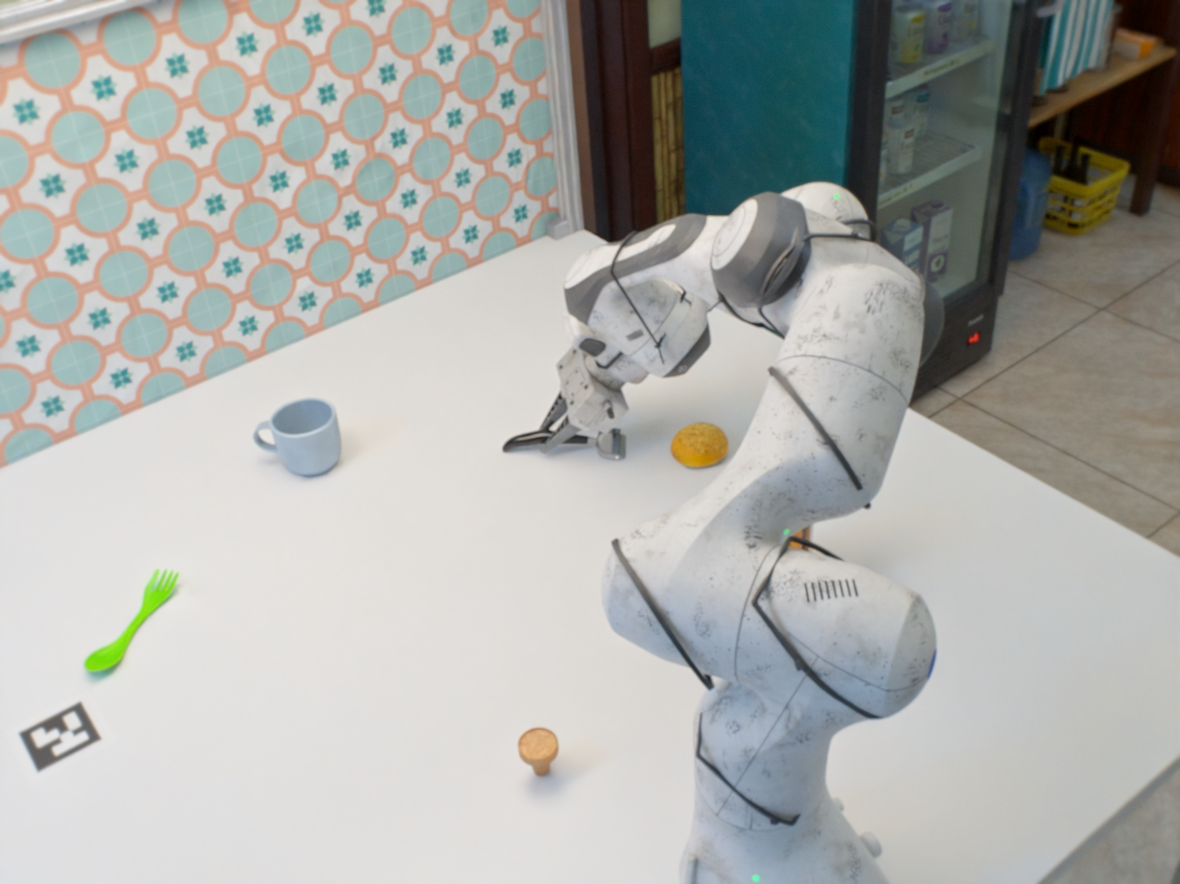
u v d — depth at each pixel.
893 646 0.878
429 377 1.857
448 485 1.653
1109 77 3.424
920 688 0.902
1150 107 3.677
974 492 1.561
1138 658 1.332
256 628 1.471
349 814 1.253
